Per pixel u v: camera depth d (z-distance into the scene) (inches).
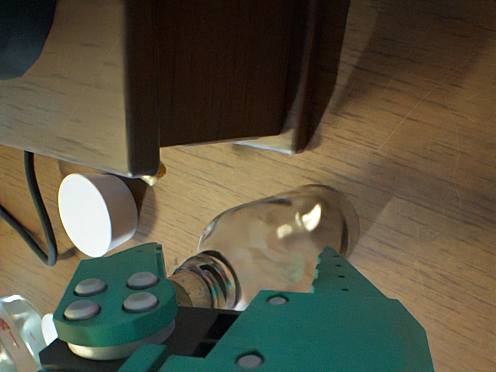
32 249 12.63
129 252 5.31
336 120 6.47
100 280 3.01
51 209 11.74
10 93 4.57
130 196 9.59
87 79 3.85
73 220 9.74
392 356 2.32
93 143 4.17
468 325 6.70
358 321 2.69
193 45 4.36
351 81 6.10
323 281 4.06
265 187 7.69
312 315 2.79
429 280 6.75
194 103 4.72
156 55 3.75
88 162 4.35
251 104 5.65
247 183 7.86
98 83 3.80
